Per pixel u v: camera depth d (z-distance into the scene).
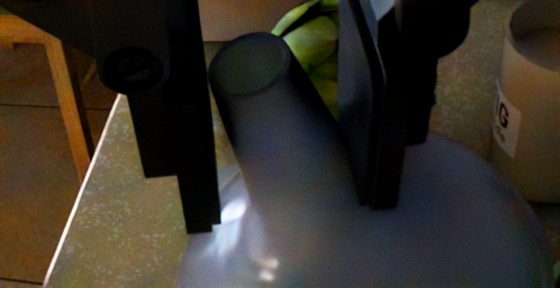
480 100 0.437
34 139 1.873
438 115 0.433
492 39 0.482
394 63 0.132
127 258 0.384
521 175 0.359
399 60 0.132
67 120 1.609
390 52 0.134
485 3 0.517
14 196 1.717
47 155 1.819
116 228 0.403
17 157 1.826
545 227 0.347
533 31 0.377
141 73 0.133
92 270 0.381
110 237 0.398
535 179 0.354
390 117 0.136
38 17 0.132
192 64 0.141
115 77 0.135
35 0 0.128
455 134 0.418
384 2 0.133
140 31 0.127
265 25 0.497
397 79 0.130
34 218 1.652
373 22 0.136
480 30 0.493
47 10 0.131
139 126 0.148
